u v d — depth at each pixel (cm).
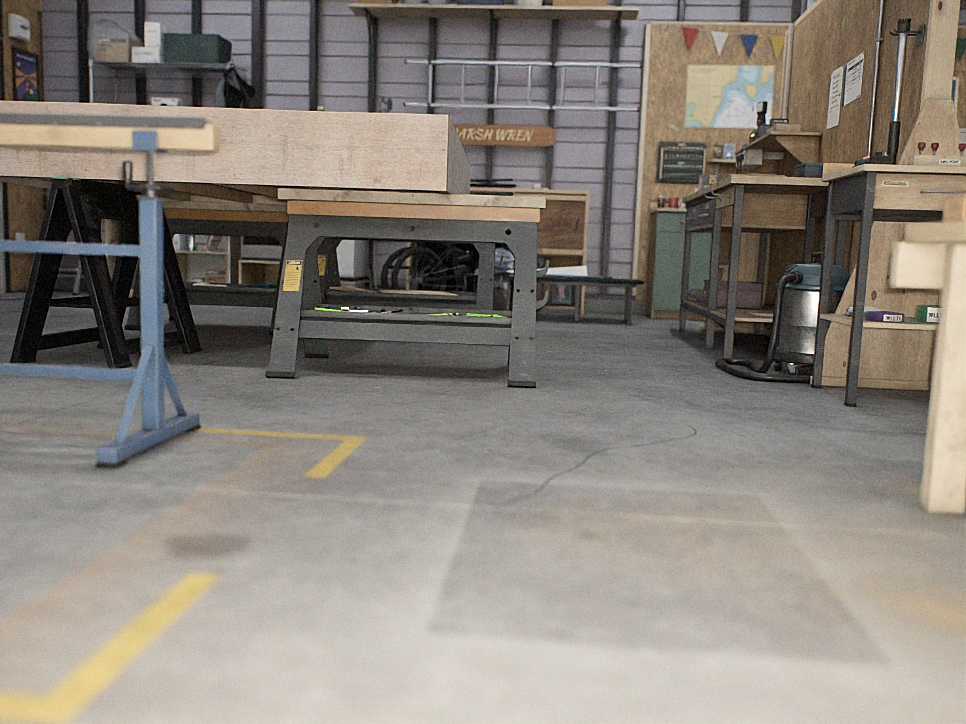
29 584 129.9
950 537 168.1
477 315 364.6
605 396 320.0
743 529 168.5
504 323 343.7
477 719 97.0
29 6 763.2
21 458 202.4
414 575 138.9
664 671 109.8
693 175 748.4
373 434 241.6
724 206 463.4
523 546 154.3
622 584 138.2
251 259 731.3
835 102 469.8
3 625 116.0
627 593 134.6
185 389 303.0
